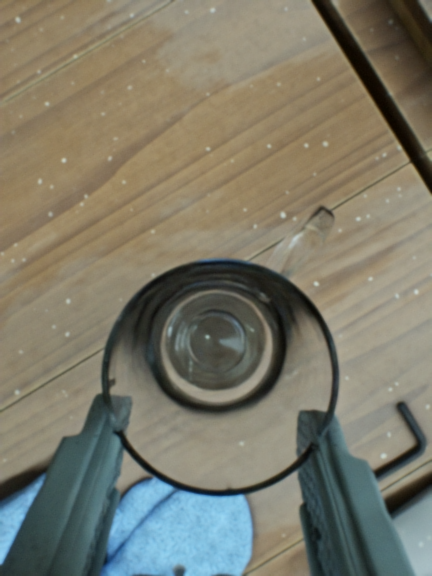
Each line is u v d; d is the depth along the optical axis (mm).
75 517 106
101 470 121
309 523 136
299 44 291
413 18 280
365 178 289
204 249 288
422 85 290
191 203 289
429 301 288
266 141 289
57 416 286
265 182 289
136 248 288
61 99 290
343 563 101
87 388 287
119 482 286
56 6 291
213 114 290
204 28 291
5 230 288
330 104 290
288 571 285
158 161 289
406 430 286
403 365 287
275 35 291
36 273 288
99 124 290
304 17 291
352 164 289
